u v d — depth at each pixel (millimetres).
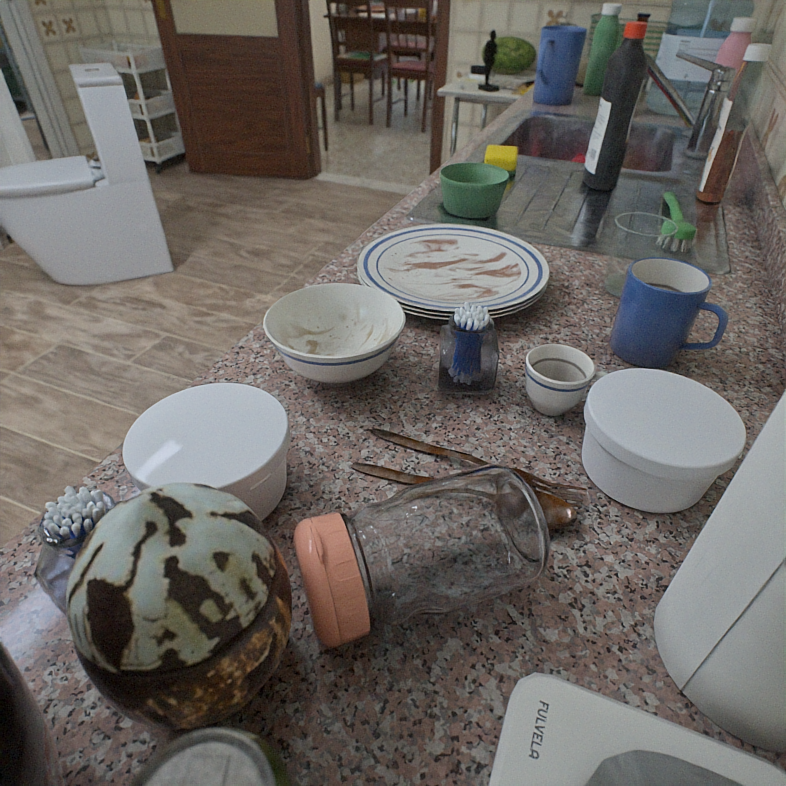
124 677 247
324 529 327
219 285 2571
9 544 409
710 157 948
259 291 2533
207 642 247
